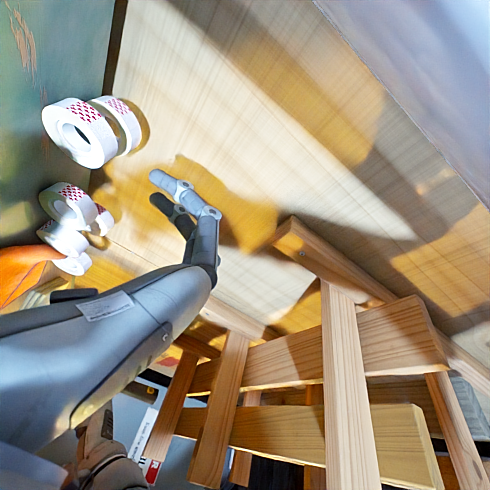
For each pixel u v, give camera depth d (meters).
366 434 0.241
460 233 0.282
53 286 0.404
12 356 0.051
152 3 0.196
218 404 0.447
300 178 0.278
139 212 0.383
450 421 0.357
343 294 0.356
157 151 0.295
